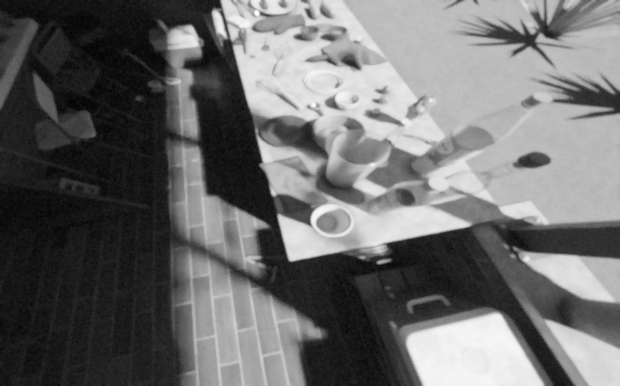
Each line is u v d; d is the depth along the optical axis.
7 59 1.125
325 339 1.160
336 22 0.995
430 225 0.561
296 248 0.536
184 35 1.899
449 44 2.357
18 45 1.182
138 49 2.146
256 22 0.938
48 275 1.310
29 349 1.145
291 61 0.868
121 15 1.834
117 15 1.828
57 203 1.072
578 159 1.677
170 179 1.607
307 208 0.584
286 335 1.169
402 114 0.736
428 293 0.812
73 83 1.444
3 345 1.153
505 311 0.650
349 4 2.748
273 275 1.278
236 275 1.306
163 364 1.115
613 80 2.085
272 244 1.388
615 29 2.475
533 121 1.854
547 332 0.499
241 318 1.205
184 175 1.621
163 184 1.588
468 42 2.372
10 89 1.102
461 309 0.629
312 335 1.168
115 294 1.262
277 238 1.406
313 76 0.826
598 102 1.953
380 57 0.874
